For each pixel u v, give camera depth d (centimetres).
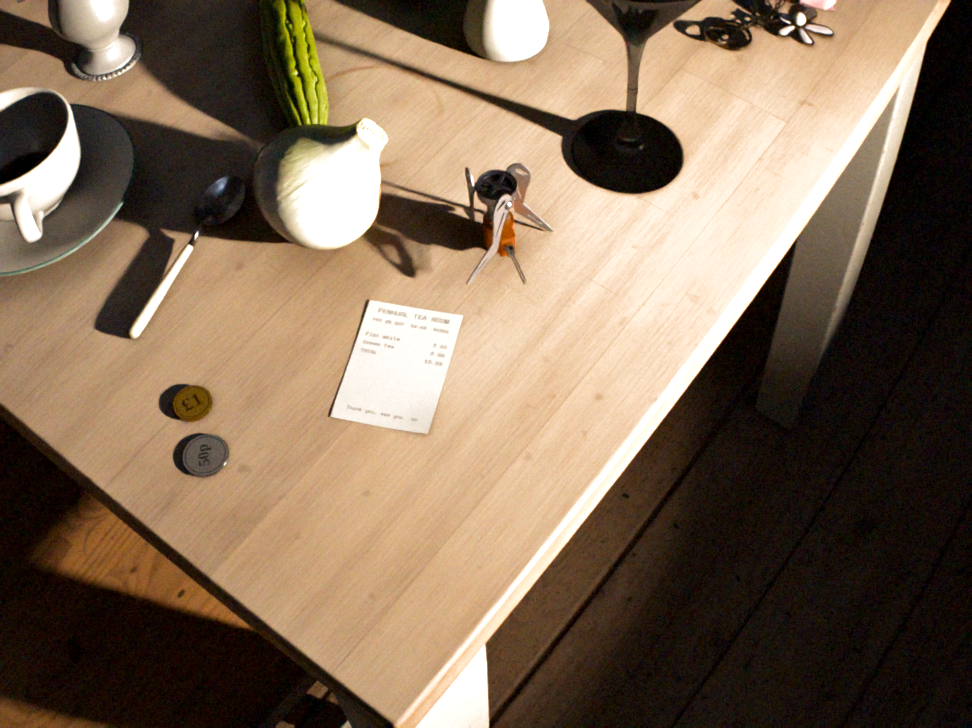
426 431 63.1
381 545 60.5
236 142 76.0
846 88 72.1
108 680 90.3
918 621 127.8
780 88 72.7
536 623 135.4
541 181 70.9
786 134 70.6
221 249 71.6
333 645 58.2
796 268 116.9
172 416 66.1
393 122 75.0
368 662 57.5
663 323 64.7
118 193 72.7
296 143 65.0
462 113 74.6
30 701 90.2
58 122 73.6
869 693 124.7
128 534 96.4
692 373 64.7
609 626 133.9
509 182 64.9
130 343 69.0
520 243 68.7
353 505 61.8
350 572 60.0
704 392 147.1
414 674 56.9
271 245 71.2
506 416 63.2
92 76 81.6
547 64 76.0
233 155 75.5
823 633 129.2
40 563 96.2
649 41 76.2
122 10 77.4
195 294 70.1
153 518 63.0
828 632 129.2
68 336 70.0
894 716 122.7
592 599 136.7
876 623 128.7
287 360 66.8
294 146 65.0
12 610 94.4
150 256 72.1
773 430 143.0
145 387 67.3
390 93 76.4
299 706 134.3
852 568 132.5
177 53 81.6
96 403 67.2
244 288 69.8
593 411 62.6
